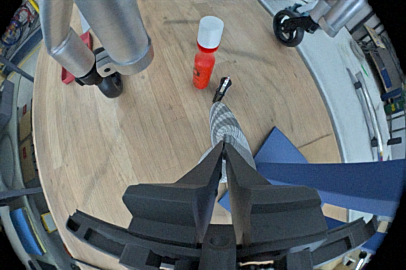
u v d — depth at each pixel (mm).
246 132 291
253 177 74
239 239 63
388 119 598
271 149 275
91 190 258
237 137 138
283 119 299
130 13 63
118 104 286
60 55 99
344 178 81
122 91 290
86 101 283
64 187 253
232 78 305
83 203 252
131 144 276
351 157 299
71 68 125
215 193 95
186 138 283
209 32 147
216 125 153
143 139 279
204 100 295
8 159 646
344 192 73
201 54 198
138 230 55
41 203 997
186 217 52
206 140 285
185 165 276
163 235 53
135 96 290
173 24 321
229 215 267
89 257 230
